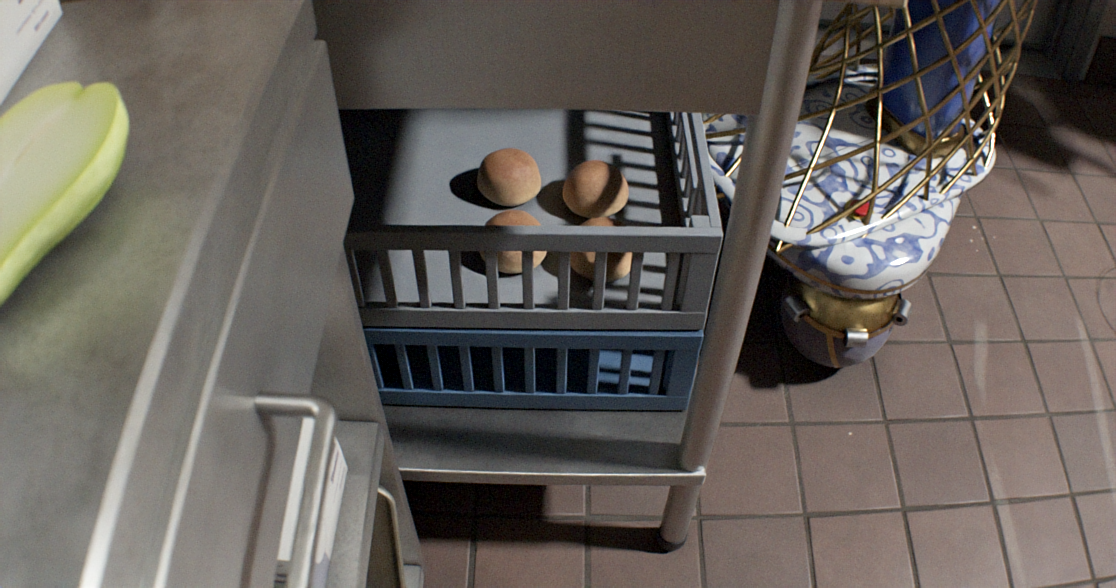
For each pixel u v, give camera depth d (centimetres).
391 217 108.3
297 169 45.6
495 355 100.8
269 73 42.6
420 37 61.0
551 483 103.9
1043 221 165.3
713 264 89.7
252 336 39.0
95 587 24.5
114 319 31.5
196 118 39.7
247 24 45.3
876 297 124.7
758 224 72.9
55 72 43.1
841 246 123.2
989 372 140.0
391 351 113.5
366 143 117.8
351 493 74.2
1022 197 170.1
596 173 106.0
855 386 138.8
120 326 31.3
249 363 38.5
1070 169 177.1
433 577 117.3
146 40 44.7
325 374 74.1
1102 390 136.6
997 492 124.4
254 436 39.0
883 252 122.5
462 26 60.3
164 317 31.7
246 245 38.9
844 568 117.4
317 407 39.3
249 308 38.5
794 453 130.7
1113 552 115.4
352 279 92.0
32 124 34.0
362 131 119.5
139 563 27.9
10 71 42.1
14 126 34.1
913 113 134.2
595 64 62.5
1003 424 132.8
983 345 143.9
